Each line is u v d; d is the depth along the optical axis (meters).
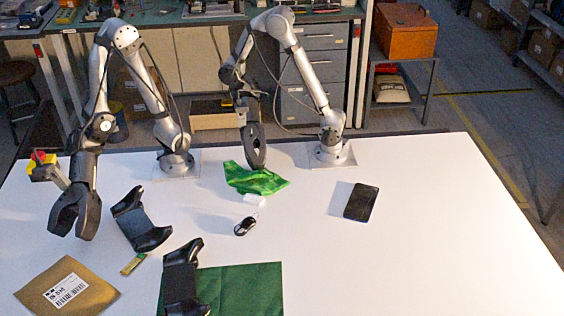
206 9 2.714
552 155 2.891
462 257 1.149
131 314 1.039
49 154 1.422
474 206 1.289
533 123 3.171
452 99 3.435
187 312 0.993
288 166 1.442
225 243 1.199
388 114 3.291
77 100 2.852
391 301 1.053
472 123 3.184
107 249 1.190
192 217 1.275
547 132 3.085
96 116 1.154
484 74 3.729
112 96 3.160
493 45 4.150
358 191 1.332
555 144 2.979
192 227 1.246
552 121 3.186
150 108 1.281
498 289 1.073
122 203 1.273
